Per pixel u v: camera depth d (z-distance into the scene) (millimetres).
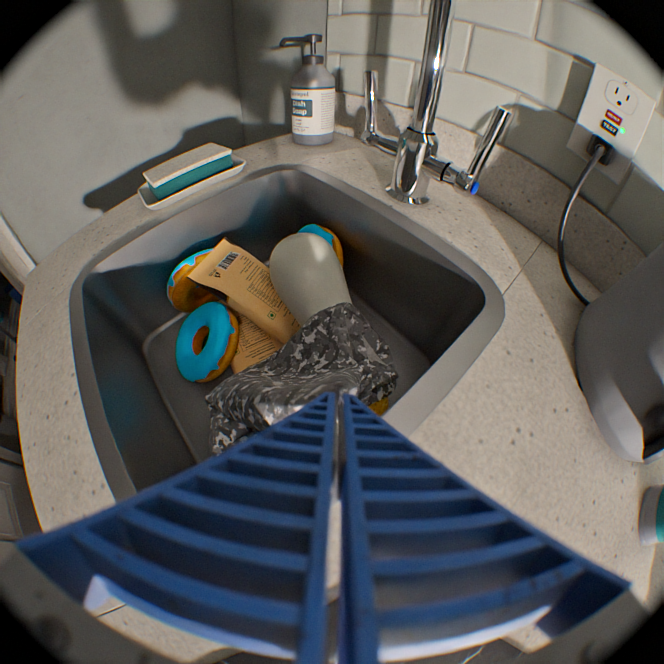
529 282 217
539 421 147
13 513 414
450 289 242
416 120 197
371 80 199
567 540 99
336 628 85
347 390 113
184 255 301
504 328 186
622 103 74
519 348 177
